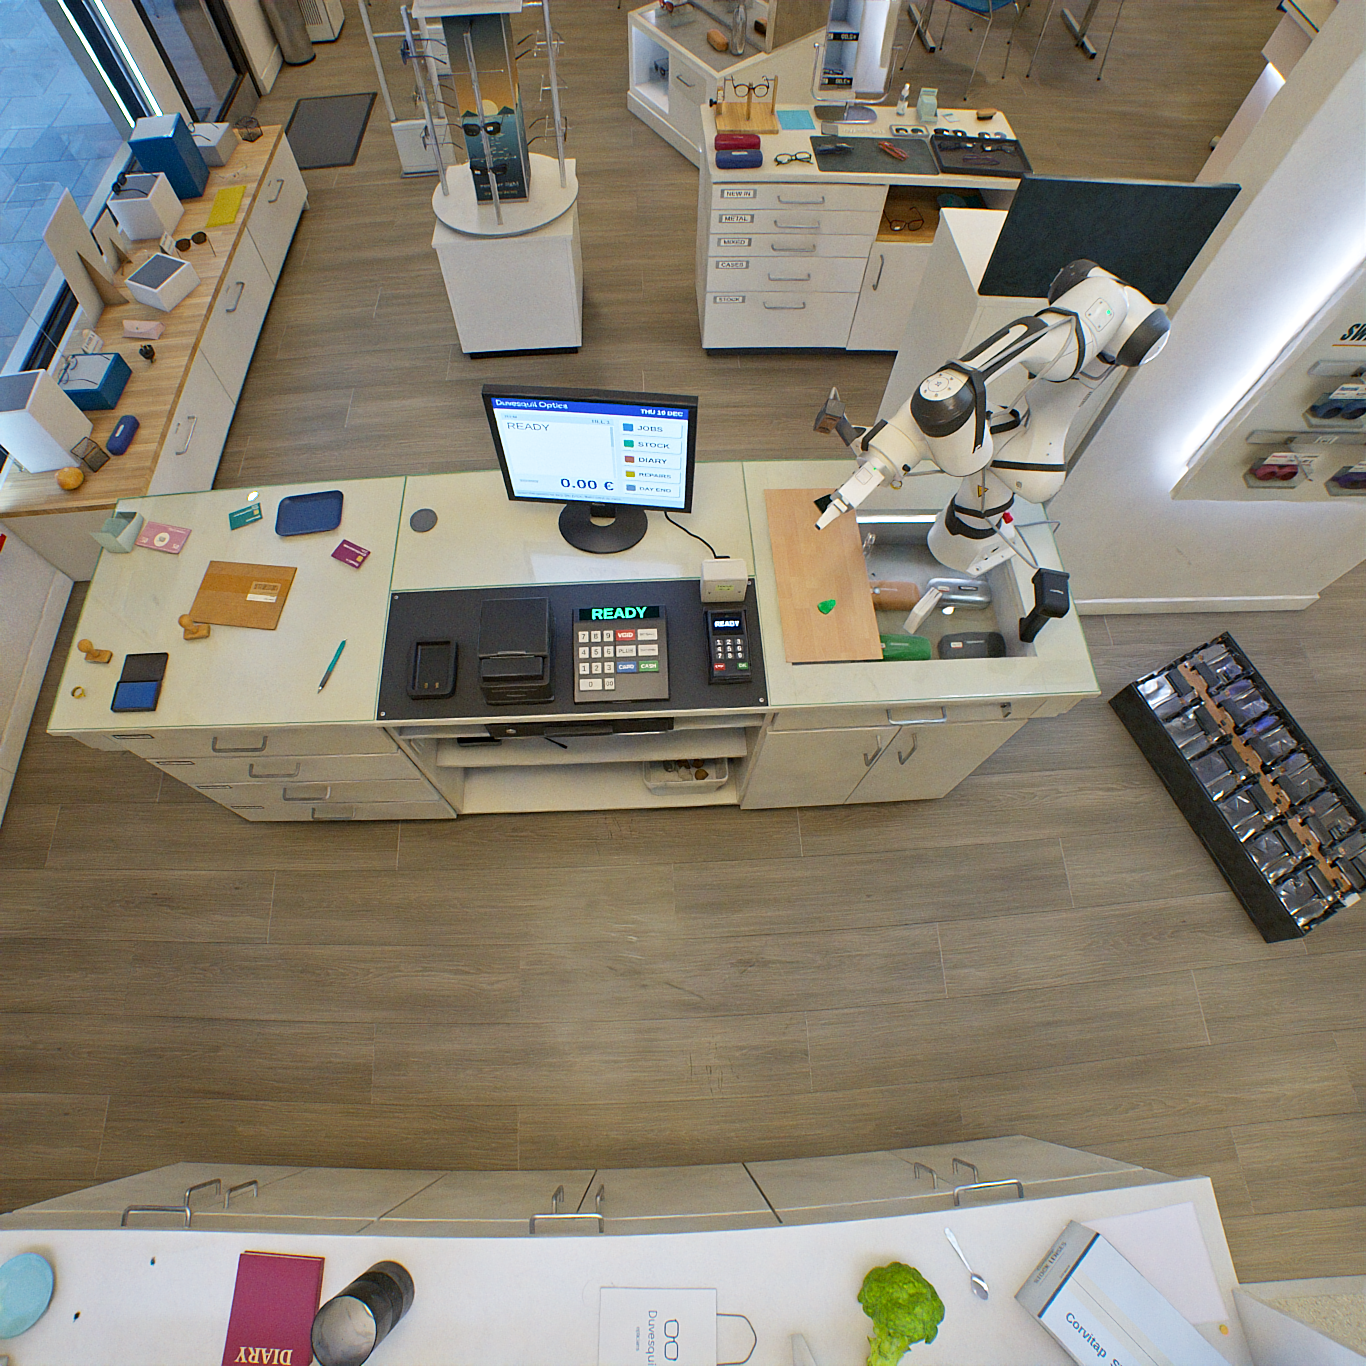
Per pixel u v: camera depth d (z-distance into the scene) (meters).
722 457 3.086
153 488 2.545
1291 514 2.242
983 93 4.410
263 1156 2.031
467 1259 1.215
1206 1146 2.028
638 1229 1.318
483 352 3.298
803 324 3.103
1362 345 1.516
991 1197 1.345
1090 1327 1.085
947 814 2.473
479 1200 1.581
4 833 2.423
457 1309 1.181
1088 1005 2.209
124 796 2.486
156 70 3.340
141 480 2.492
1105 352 1.251
